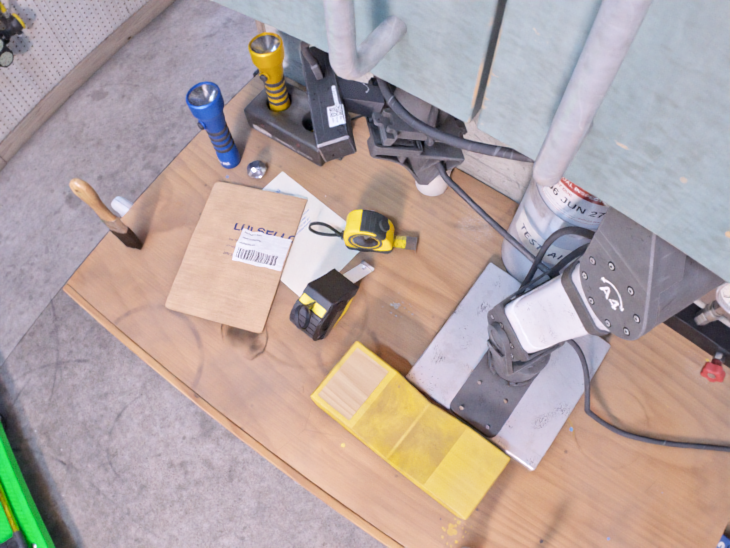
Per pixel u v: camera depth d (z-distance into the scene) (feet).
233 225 2.539
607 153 0.648
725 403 2.192
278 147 2.713
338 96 1.520
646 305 0.940
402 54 0.735
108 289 2.454
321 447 2.185
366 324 2.370
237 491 4.879
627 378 2.253
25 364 5.342
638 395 2.225
